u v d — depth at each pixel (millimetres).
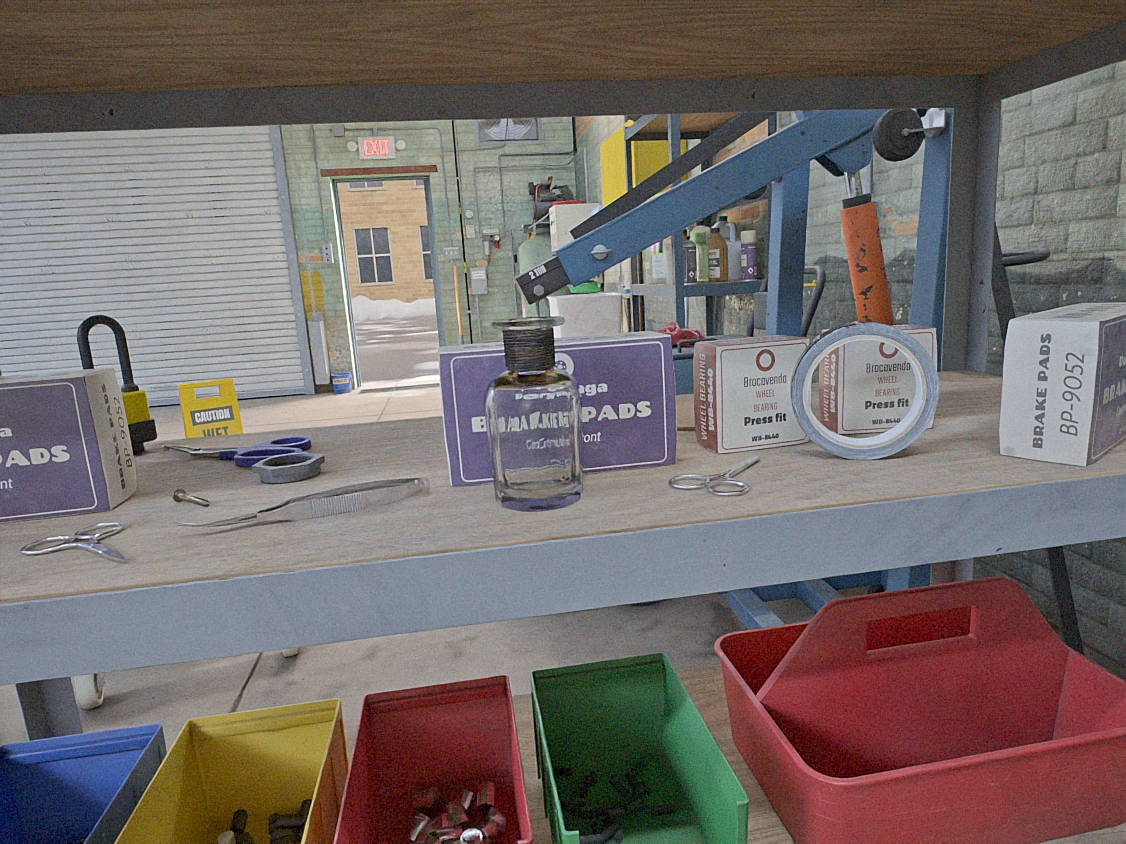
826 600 1837
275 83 737
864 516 467
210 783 723
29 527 516
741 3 589
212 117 749
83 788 703
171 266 6737
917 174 2055
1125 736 627
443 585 429
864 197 1495
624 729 790
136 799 636
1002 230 1761
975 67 839
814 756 720
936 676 726
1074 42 745
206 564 425
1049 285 1639
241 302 6908
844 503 467
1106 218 1481
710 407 602
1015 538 491
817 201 2617
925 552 481
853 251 1530
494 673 1915
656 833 688
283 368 7081
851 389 633
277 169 6693
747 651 830
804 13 622
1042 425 523
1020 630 732
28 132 724
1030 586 1775
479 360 535
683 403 815
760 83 836
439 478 581
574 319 5202
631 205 1444
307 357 7070
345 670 1973
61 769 696
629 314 5568
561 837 554
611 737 790
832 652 699
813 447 607
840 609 691
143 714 1817
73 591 397
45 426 522
